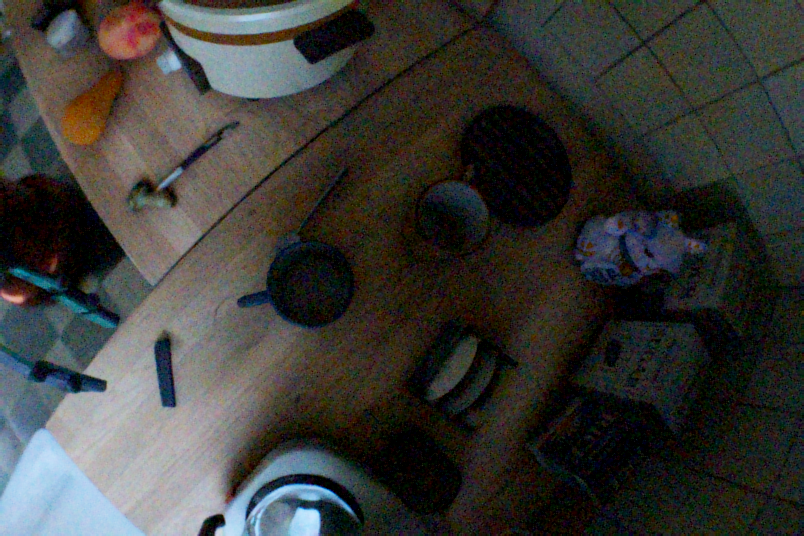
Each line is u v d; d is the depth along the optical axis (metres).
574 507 0.428
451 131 0.477
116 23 0.310
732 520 0.234
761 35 0.209
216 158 0.406
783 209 0.320
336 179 0.431
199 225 0.396
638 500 0.369
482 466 0.451
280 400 0.403
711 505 0.275
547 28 0.442
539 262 0.492
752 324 0.404
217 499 0.372
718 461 0.312
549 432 0.448
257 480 0.348
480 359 0.397
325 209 0.432
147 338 0.371
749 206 0.371
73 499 0.490
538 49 0.490
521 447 0.466
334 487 0.362
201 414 0.379
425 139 0.467
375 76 0.459
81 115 0.311
